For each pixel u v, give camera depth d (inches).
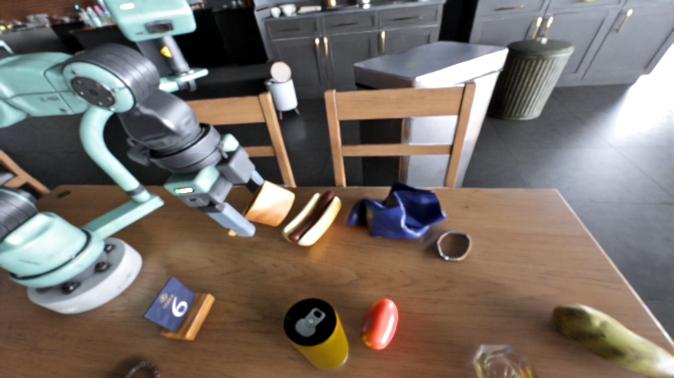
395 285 16.48
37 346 15.86
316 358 11.11
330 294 16.47
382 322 13.31
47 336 16.29
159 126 7.74
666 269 42.93
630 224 50.32
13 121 7.92
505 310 14.65
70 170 91.28
